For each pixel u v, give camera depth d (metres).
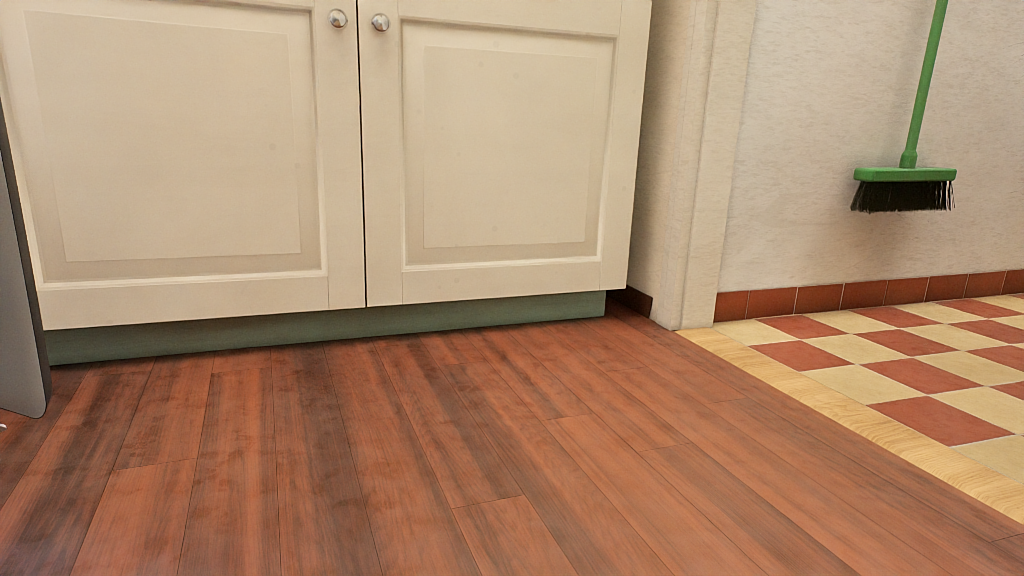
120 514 0.765
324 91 1.151
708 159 1.382
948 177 1.593
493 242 1.346
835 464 0.935
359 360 1.238
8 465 0.859
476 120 1.265
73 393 1.064
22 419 0.977
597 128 1.366
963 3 1.566
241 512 0.774
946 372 1.299
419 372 1.192
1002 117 1.717
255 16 1.089
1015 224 1.851
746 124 1.439
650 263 1.543
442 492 0.826
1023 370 1.328
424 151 1.244
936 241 1.757
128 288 1.124
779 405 1.117
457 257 1.332
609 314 1.580
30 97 1.011
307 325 1.311
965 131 1.684
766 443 0.985
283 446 0.922
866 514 0.821
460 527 0.759
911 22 1.526
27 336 0.409
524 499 0.818
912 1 1.510
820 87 1.484
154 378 1.129
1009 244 1.866
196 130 1.098
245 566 0.686
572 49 1.300
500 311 1.461
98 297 1.112
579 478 0.869
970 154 1.713
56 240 1.072
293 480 0.841
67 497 0.795
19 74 1.001
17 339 0.414
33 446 0.905
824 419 1.073
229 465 0.871
